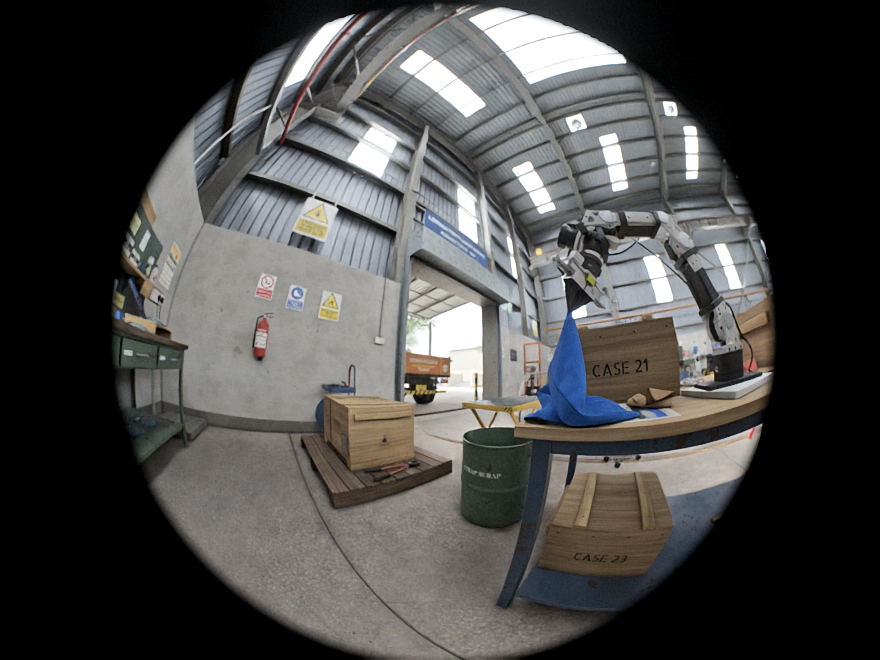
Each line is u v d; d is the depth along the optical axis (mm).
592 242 367
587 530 270
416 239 3425
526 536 277
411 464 1265
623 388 400
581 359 323
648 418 207
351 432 1146
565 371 330
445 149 6563
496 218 8783
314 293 2289
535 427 325
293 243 2437
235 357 1437
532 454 339
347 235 3218
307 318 2194
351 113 2981
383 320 3063
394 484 1048
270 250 1816
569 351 343
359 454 1146
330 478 908
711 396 135
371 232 3595
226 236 1297
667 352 316
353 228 3293
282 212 2253
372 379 2781
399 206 4225
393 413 1387
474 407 1380
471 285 4686
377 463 1229
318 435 1667
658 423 169
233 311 1454
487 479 768
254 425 1462
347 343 2579
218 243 1220
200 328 1094
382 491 976
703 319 201
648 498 248
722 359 130
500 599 210
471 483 814
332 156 2745
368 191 3583
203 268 1093
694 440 114
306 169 2457
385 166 3989
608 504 338
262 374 1672
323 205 2600
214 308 1252
